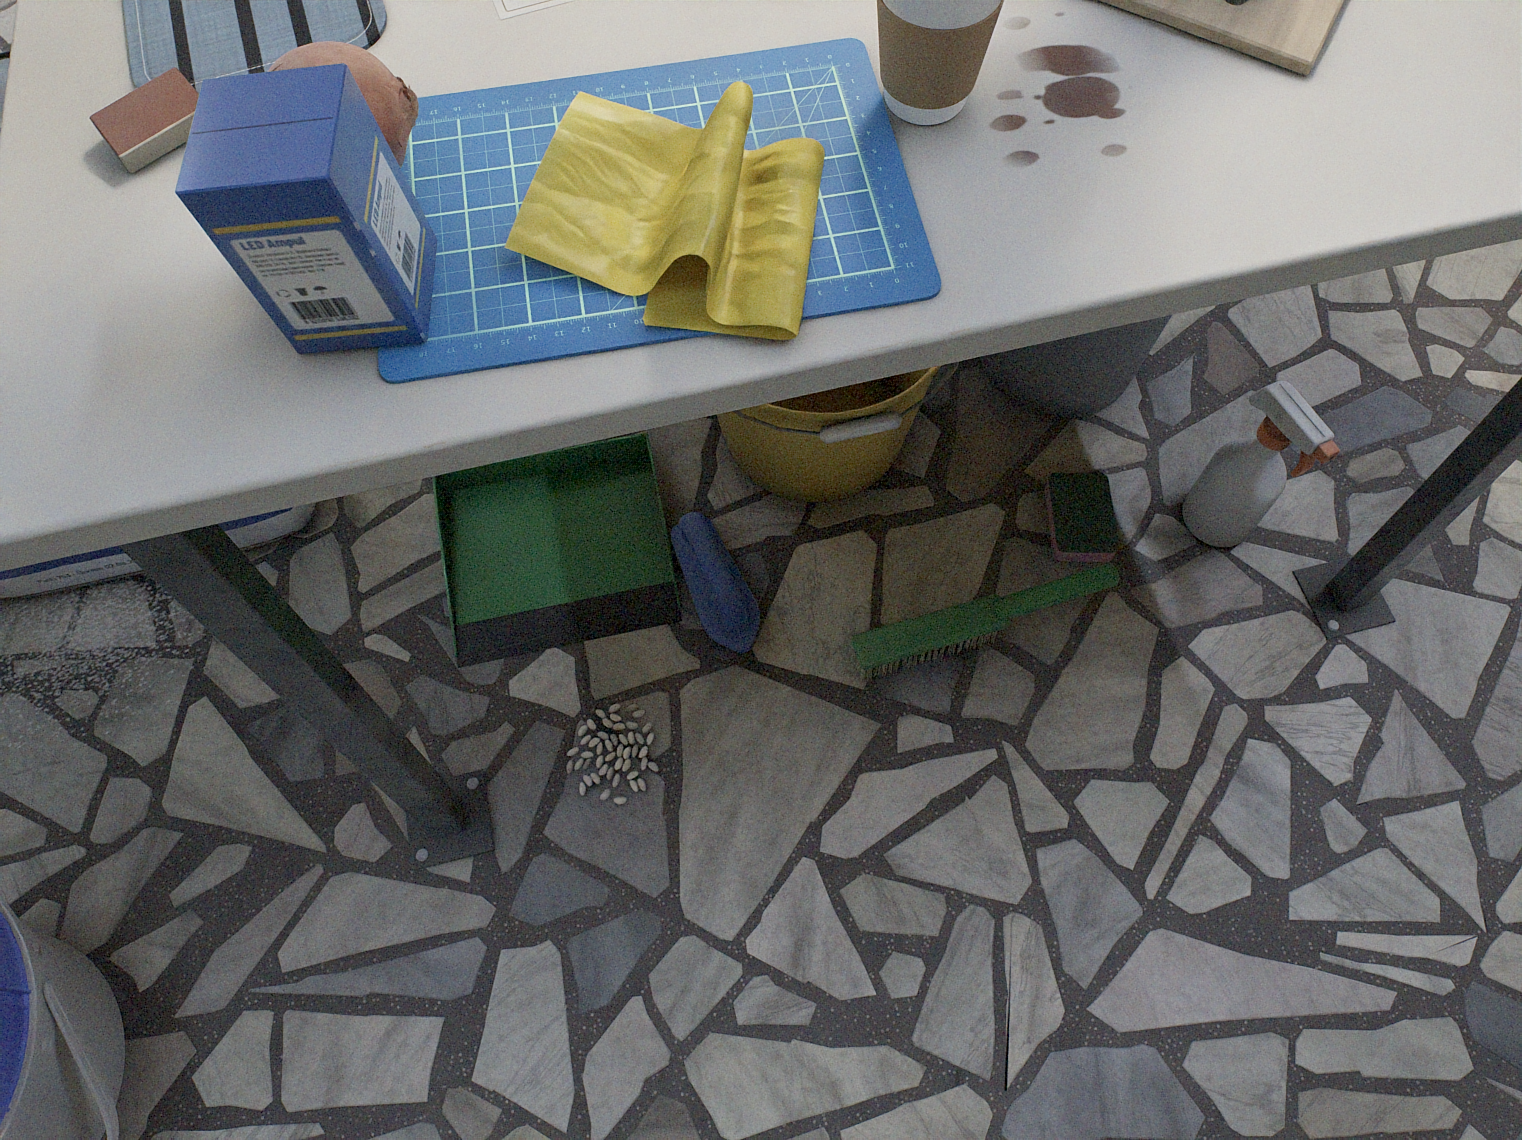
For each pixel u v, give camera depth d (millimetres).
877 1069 1089
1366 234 601
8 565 545
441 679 1282
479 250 601
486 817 1204
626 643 1297
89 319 587
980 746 1236
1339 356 1469
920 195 619
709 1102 1078
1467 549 1338
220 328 583
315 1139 1066
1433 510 1105
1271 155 628
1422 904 1149
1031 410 1431
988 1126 1065
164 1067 1095
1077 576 1248
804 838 1193
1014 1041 1099
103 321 587
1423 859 1170
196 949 1149
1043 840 1189
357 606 1326
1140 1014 1108
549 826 1202
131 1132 1068
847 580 1329
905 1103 1075
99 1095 959
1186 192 616
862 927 1150
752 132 639
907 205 612
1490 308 1503
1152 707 1254
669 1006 1119
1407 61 662
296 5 694
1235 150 630
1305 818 1195
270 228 495
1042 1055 1093
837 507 1375
